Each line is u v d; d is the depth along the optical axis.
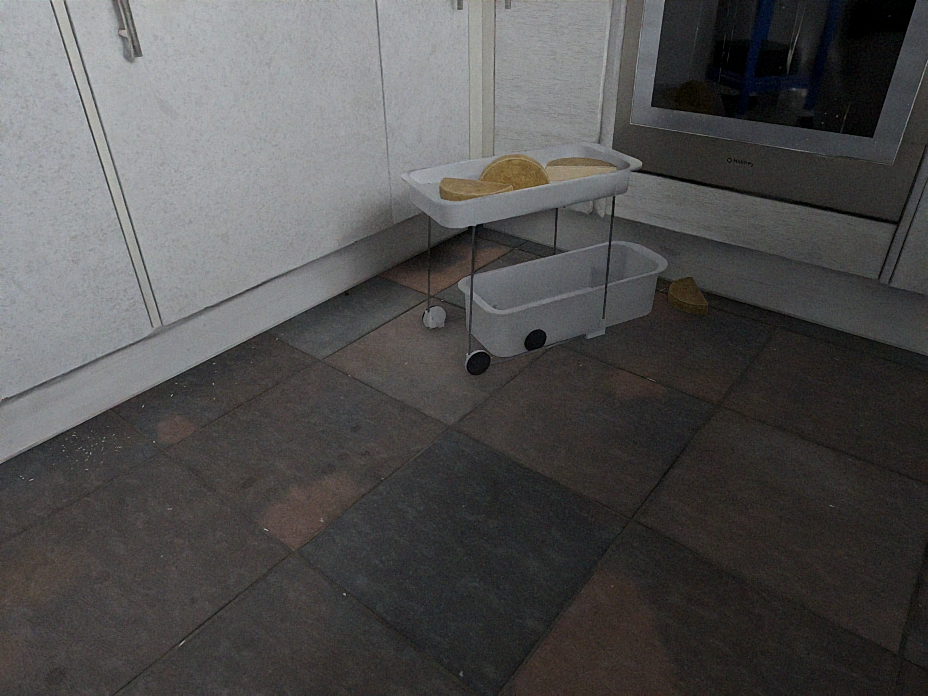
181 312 1.203
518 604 0.855
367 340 1.411
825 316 1.422
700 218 1.453
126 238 1.080
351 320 1.484
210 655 0.801
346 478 1.056
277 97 1.214
